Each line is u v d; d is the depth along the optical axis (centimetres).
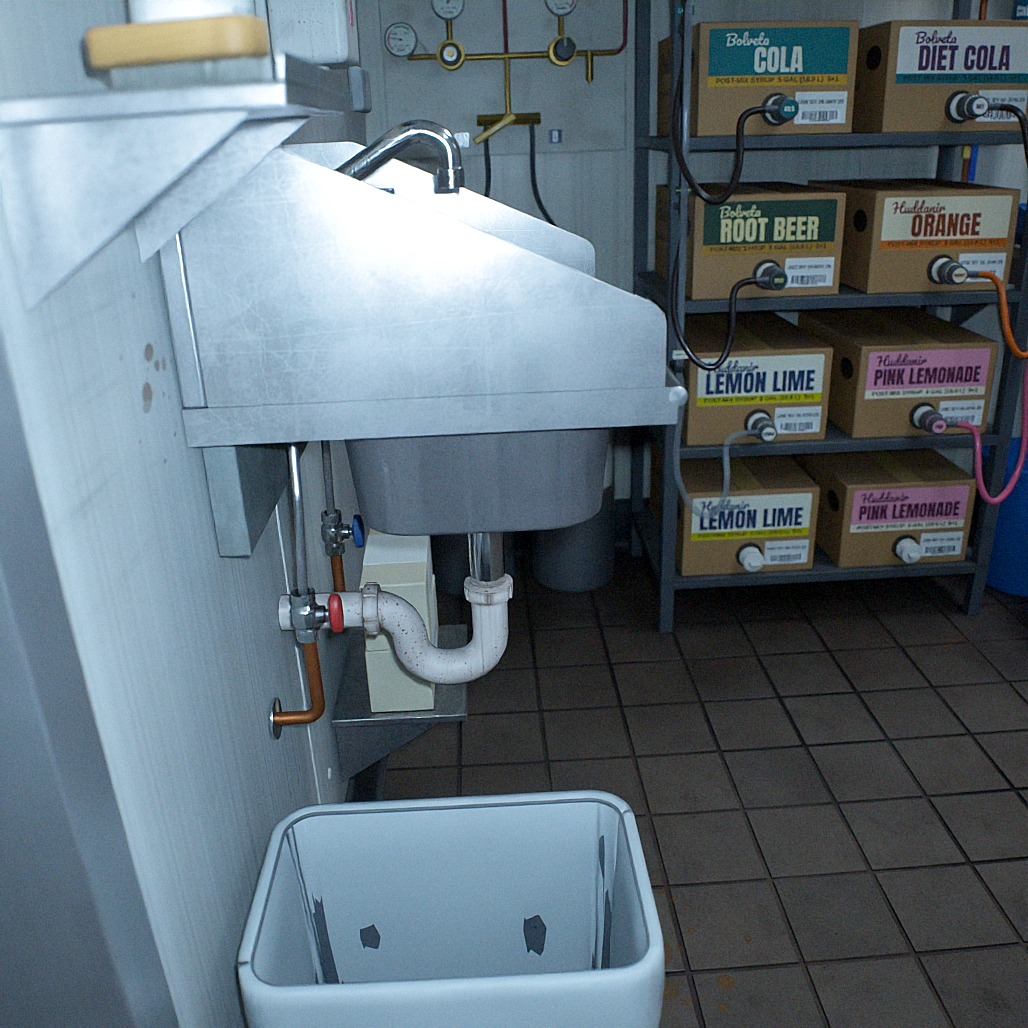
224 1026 72.9
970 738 166.4
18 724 45.5
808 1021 114.8
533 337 69.8
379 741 132.3
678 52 160.9
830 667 190.3
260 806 88.7
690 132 172.8
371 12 197.1
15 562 43.6
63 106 41.5
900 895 133.2
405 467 77.6
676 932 129.6
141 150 43.8
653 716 177.3
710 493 195.3
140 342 63.1
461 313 68.9
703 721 175.1
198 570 73.7
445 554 221.8
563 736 172.6
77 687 49.5
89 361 54.6
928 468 203.7
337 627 90.4
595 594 224.8
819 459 211.9
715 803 153.7
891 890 134.2
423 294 68.3
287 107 42.7
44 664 45.9
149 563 63.0
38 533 46.1
